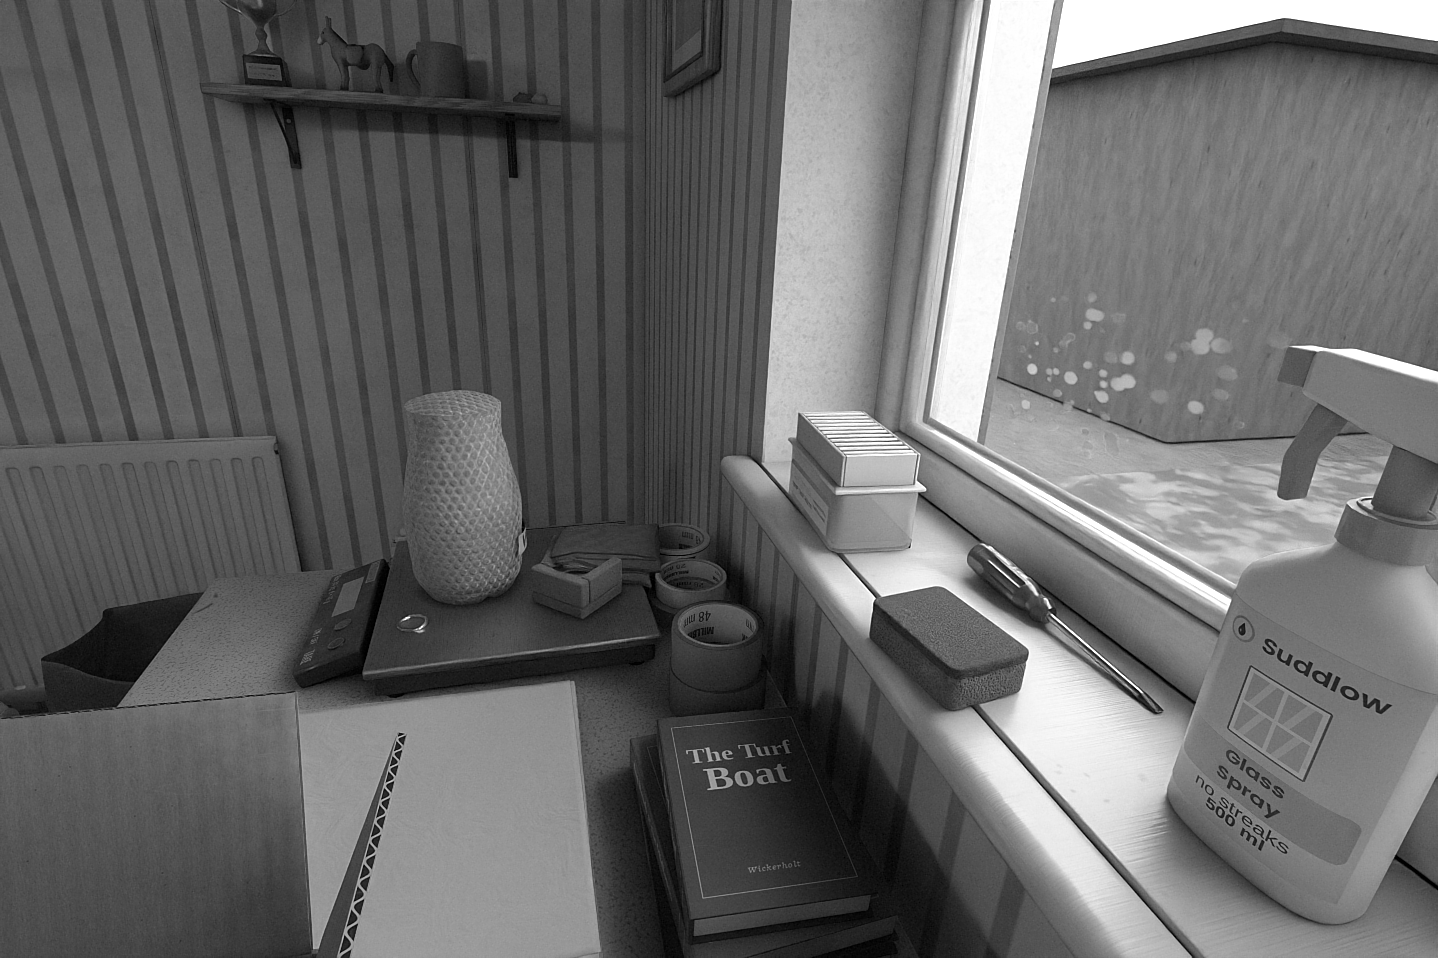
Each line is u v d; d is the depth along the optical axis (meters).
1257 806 0.341
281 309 1.488
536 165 1.511
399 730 0.657
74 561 1.524
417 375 1.602
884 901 0.495
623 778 0.652
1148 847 0.368
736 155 0.919
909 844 0.576
